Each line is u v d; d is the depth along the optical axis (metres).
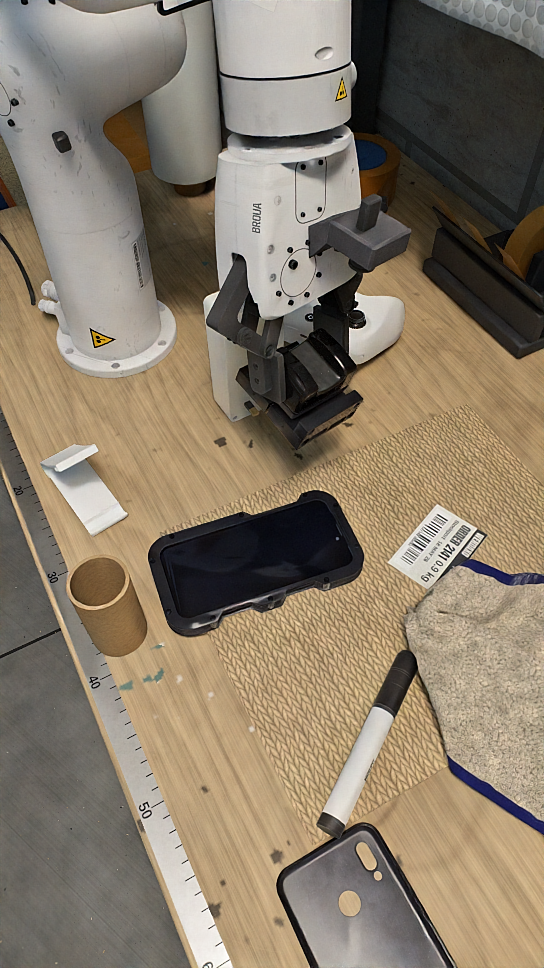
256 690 0.500
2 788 1.290
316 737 0.480
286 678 0.505
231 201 0.409
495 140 0.804
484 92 0.791
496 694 0.474
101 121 0.529
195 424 0.658
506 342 0.709
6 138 0.526
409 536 0.578
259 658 0.514
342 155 0.421
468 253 0.726
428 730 0.482
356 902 0.425
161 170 0.848
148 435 0.650
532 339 0.689
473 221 0.856
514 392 0.682
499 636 0.496
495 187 0.834
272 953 0.409
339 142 0.395
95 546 0.577
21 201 1.422
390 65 0.916
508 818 0.453
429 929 0.414
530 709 0.470
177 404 0.674
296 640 0.523
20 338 0.731
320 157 0.392
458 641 0.490
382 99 0.959
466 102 0.821
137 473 0.623
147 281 0.657
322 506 0.582
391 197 0.862
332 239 0.407
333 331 0.520
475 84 0.798
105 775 1.304
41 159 0.525
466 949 0.410
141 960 1.132
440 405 0.672
